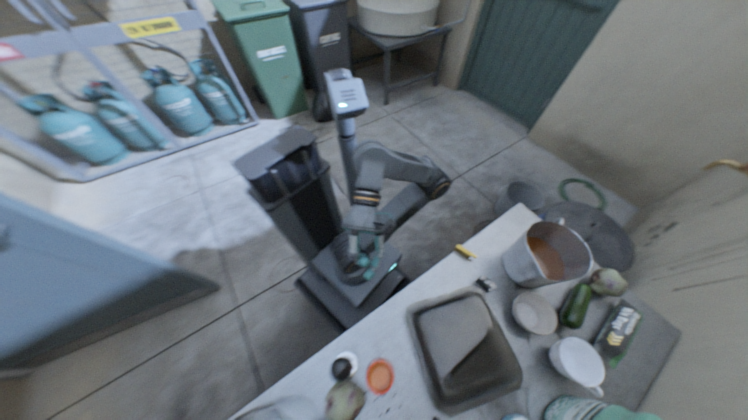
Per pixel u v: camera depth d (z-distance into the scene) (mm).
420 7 2021
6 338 936
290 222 710
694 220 1054
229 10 1687
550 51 1911
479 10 2167
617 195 1915
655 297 782
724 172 1287
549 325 552
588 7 1609
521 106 2320
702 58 1281
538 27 1901
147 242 1588
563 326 579
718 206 1010
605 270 603
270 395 490
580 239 558
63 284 862
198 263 1510
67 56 1678
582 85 1770
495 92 2479
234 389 1144
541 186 1955
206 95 2042
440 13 2475
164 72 1919
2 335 914
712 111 1336
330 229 946
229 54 2203
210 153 2106
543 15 1838
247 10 1695
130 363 1196
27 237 678
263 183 550
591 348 489
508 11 2024
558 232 596
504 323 580
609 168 1877
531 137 2291
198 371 1183
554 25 1811
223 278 1457
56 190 1821
